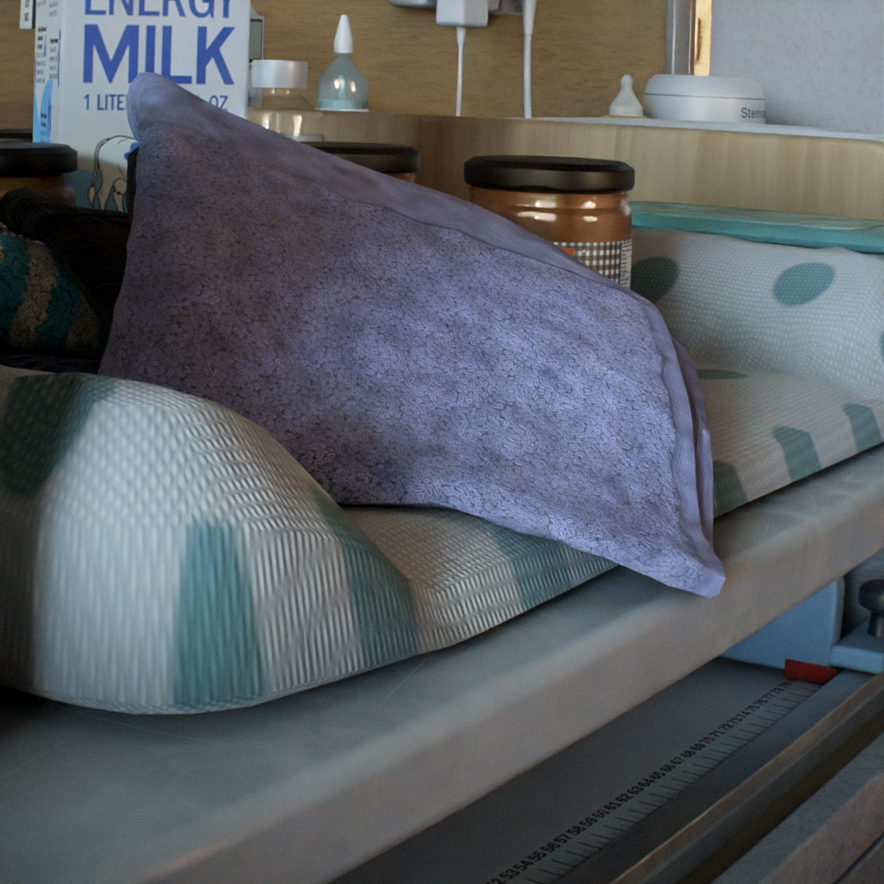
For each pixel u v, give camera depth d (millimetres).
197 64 723
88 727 348
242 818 311
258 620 352
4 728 343
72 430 357
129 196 540
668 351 534
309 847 327
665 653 452
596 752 745
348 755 342
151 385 369
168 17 716
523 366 497
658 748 750
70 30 702
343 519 385
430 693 378
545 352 505
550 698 402
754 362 694
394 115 1070
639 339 530
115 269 515
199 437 357
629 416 497
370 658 377
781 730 748
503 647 412
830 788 687
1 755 329
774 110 2045
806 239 790
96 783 319
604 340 520
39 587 348
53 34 721
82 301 522
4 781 316
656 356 527
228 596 349
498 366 494
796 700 810
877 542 590
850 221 844
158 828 300
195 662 345
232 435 366
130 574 343
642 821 650
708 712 796
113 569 343
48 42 735
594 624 431
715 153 947
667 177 965
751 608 499
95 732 345
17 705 357
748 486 554
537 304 524
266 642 353
